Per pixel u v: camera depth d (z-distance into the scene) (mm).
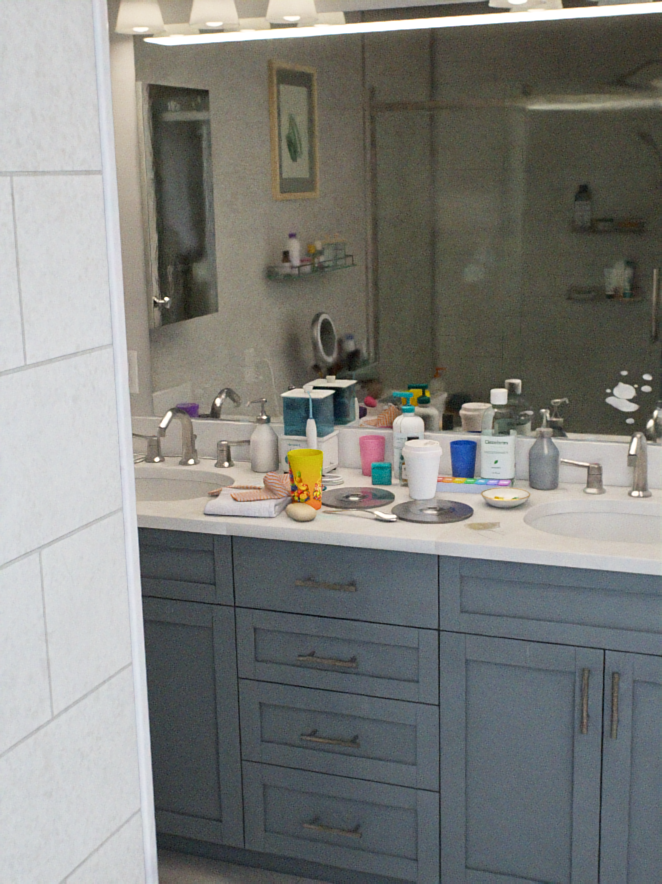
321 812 2784
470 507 2719
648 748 2469
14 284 656
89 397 730
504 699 2562
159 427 3086
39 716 701
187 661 2832
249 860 2992
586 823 2544
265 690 2762
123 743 790
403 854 2728
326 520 2672
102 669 761
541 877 2616
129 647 790
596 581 2429
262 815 2835
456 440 2999
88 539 738
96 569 748
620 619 2435
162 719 2892
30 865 701
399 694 2641
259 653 2757
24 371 669
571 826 2566
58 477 705
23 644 682
